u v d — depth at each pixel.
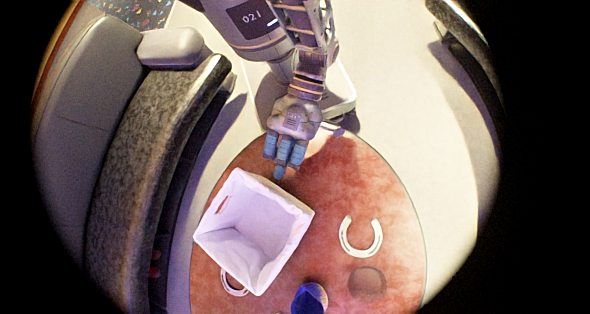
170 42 1.138
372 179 0.653
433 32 1.201
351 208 0.651
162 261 1.387
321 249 0.647
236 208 0.702
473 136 0.978
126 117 1.332
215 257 0.550
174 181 1.539
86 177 1.189
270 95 1.167
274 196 0.539
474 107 1.009
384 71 1.254
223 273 0.726
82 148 1.149
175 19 2.229
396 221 0.594
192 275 0.773
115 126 1.315
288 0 0.271
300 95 0.462
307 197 0.710
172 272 1.378
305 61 0.461
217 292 0.720
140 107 1.300
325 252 0.640
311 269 0.639
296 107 0.456
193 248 0.805
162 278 1.349
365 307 0.550
